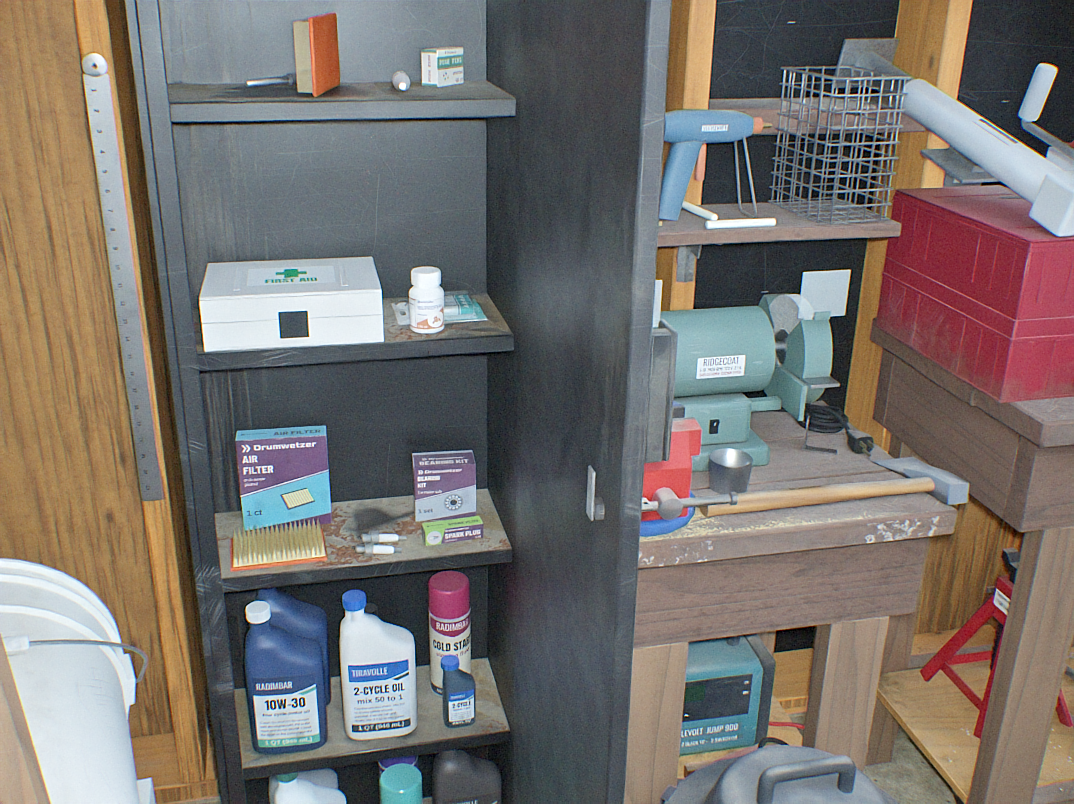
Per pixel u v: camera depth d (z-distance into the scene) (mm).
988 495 1520
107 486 1720
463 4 1413
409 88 1356
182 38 1353
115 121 1392
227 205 1442
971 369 1470
